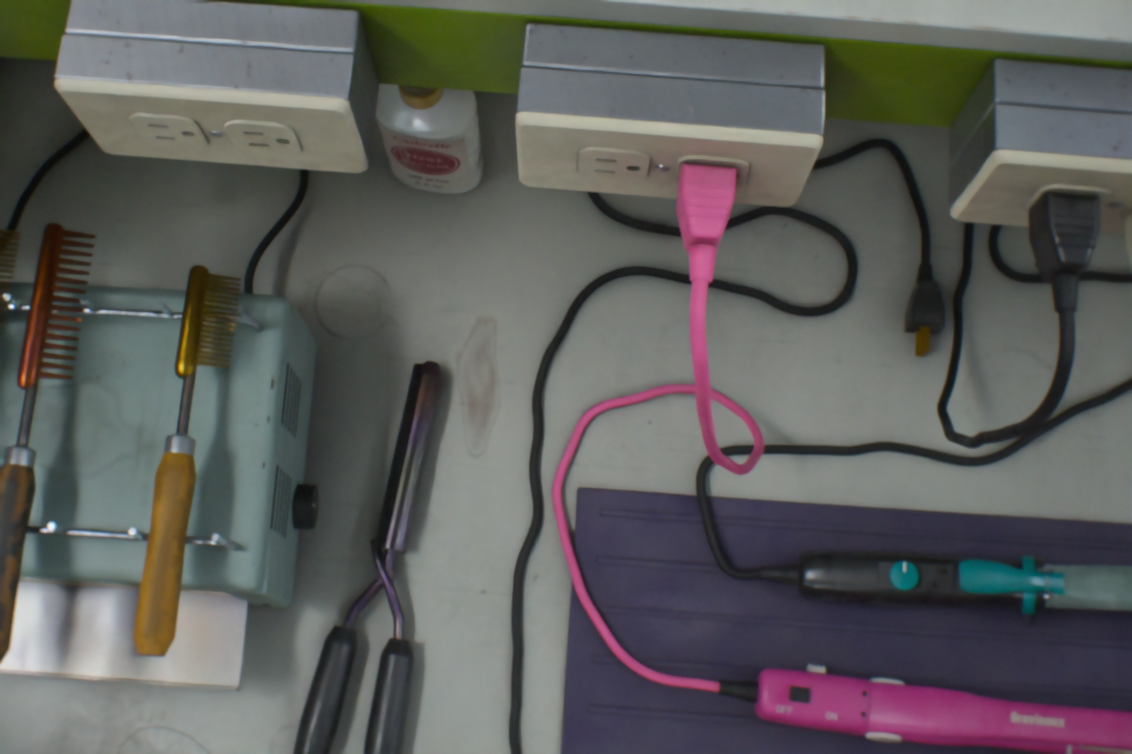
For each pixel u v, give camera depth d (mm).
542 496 966
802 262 1009
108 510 843
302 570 956
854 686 893
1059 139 564
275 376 866
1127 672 917
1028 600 886
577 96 574
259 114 589
